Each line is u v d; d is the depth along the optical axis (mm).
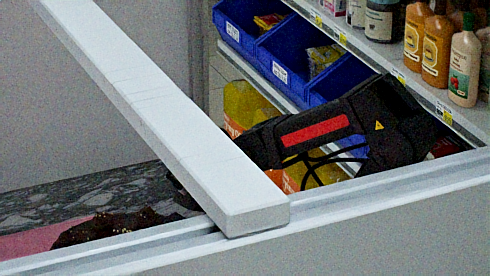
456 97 2390
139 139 2226
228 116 3532
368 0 2672
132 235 599
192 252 585
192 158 639
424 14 2474
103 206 2104
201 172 625
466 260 669
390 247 638
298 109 3108
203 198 616
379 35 2674
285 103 3156
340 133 1585
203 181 617
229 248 590
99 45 780
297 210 630
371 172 1580
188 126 673
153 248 588
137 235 599
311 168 1724
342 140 2868
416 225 639
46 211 2088
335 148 2924
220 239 596
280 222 604
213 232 613
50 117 2125
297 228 605
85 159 2194
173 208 2098
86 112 2153
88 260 586
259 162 1685
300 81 3001
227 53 3478
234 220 591
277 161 1660
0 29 2009
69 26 810
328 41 3296
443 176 653
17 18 2014
